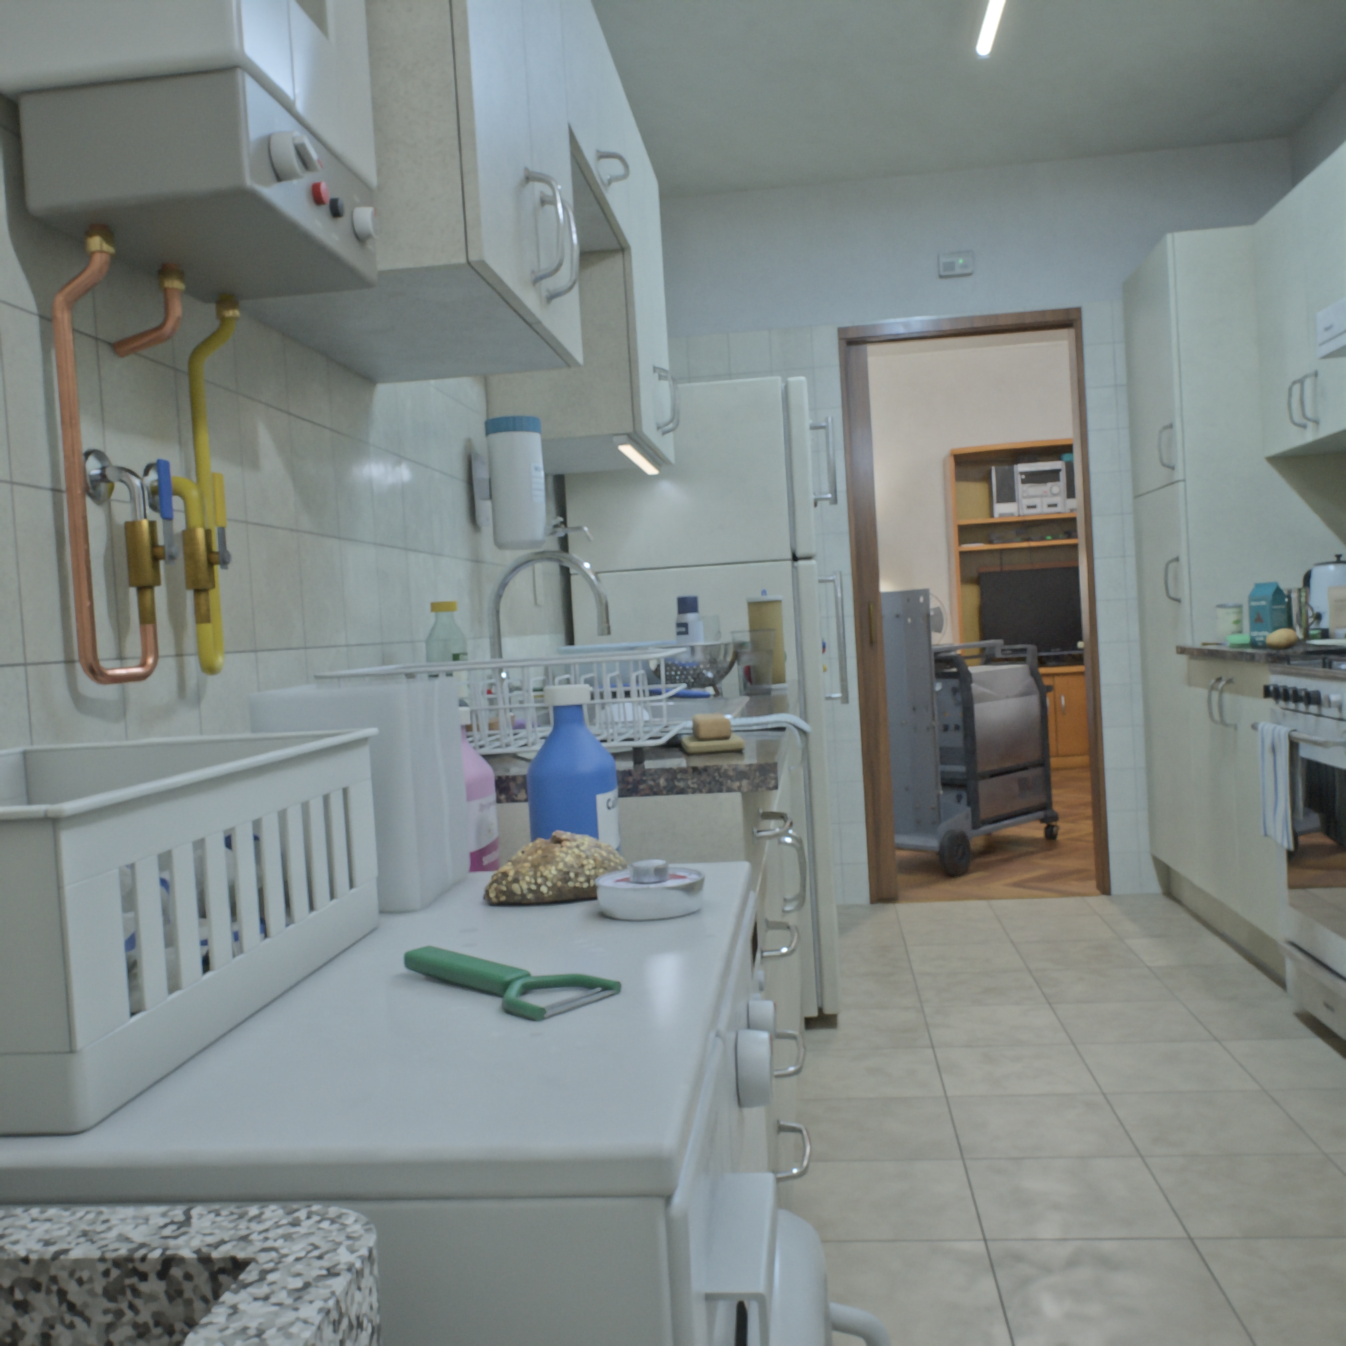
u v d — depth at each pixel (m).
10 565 1.077
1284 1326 1.876
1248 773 3.516
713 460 3.323
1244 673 3.501
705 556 3.335
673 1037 0.636
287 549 1.646
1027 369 8.840
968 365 8.881
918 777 5.495
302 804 0.929
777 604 2.847
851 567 4.738
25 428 1.108
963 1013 3.422
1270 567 3.998
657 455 3.092
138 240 1.169
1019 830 6.162
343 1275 0.395
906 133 4.268
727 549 3.328
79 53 1.064
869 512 4.774
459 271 1.437
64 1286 0.420
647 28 3.409
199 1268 0.415
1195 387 4.002
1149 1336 1.872
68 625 1.155
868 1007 3.525
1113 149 4.539
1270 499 3.990
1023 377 8.845
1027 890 4.853
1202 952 3.866
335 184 1.262
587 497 3.362
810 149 4.360
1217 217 4.563
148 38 1.057
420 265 1.410
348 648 1.839
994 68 3.796
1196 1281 2.014
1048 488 8.444
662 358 3.136
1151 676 4.487
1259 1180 2.346
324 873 0.830
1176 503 4.058
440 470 2.350
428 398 2.301
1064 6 3.429
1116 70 3.864
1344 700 2.781
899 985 3.716
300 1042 0.665
